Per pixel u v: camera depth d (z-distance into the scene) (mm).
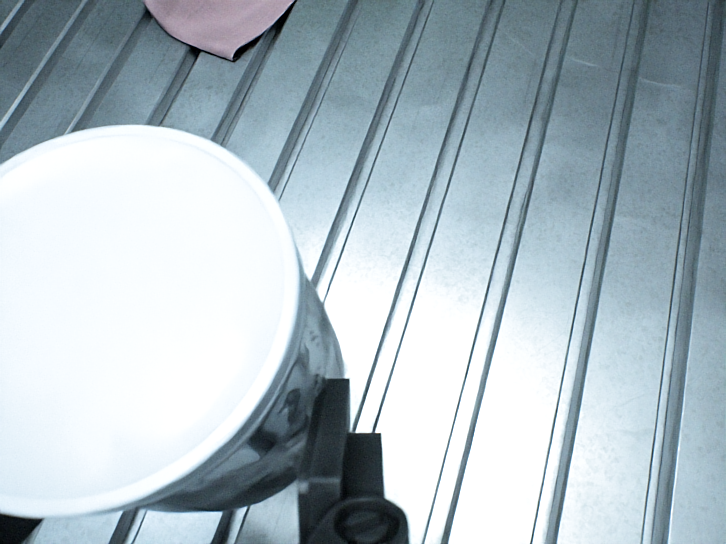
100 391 71
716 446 226
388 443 234
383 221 274
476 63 324
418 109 299
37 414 69
